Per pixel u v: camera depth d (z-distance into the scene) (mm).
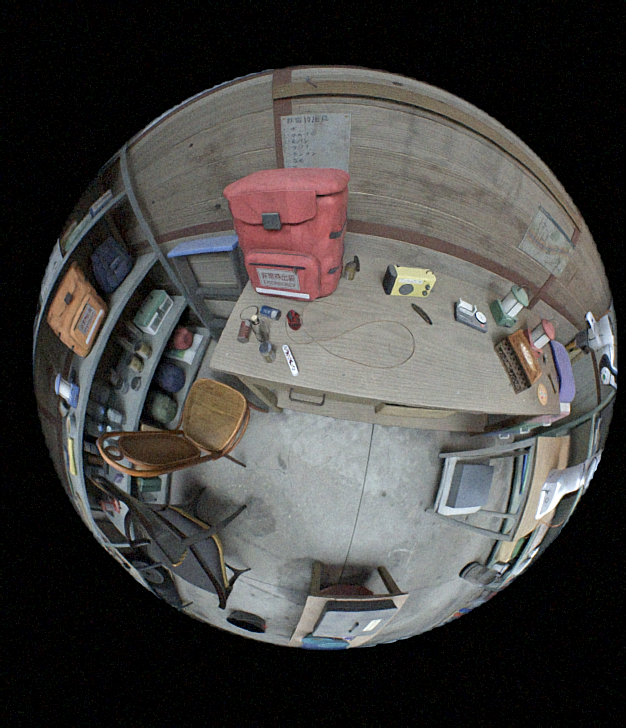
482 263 626
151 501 823
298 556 854
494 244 524
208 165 423
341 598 425
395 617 418
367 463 1152
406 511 987
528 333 550
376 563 812
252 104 195
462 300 682
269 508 1012
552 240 311
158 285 1133
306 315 636
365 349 584
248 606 517
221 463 1126
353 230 682
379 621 232
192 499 842
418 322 628
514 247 482
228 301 1237
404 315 639
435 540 850
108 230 496
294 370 537
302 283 536
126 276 680
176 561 212
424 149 319
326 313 639
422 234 620
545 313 659
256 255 485
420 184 444
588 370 500
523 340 500
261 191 330
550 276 462
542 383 516
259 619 387
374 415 1108
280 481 1096
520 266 537
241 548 851
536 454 365
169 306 1044
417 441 1195
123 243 700
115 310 569
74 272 246
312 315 636
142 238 717
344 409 1125
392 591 472
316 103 223
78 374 424
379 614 275
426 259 720
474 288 720
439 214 522
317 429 1246
